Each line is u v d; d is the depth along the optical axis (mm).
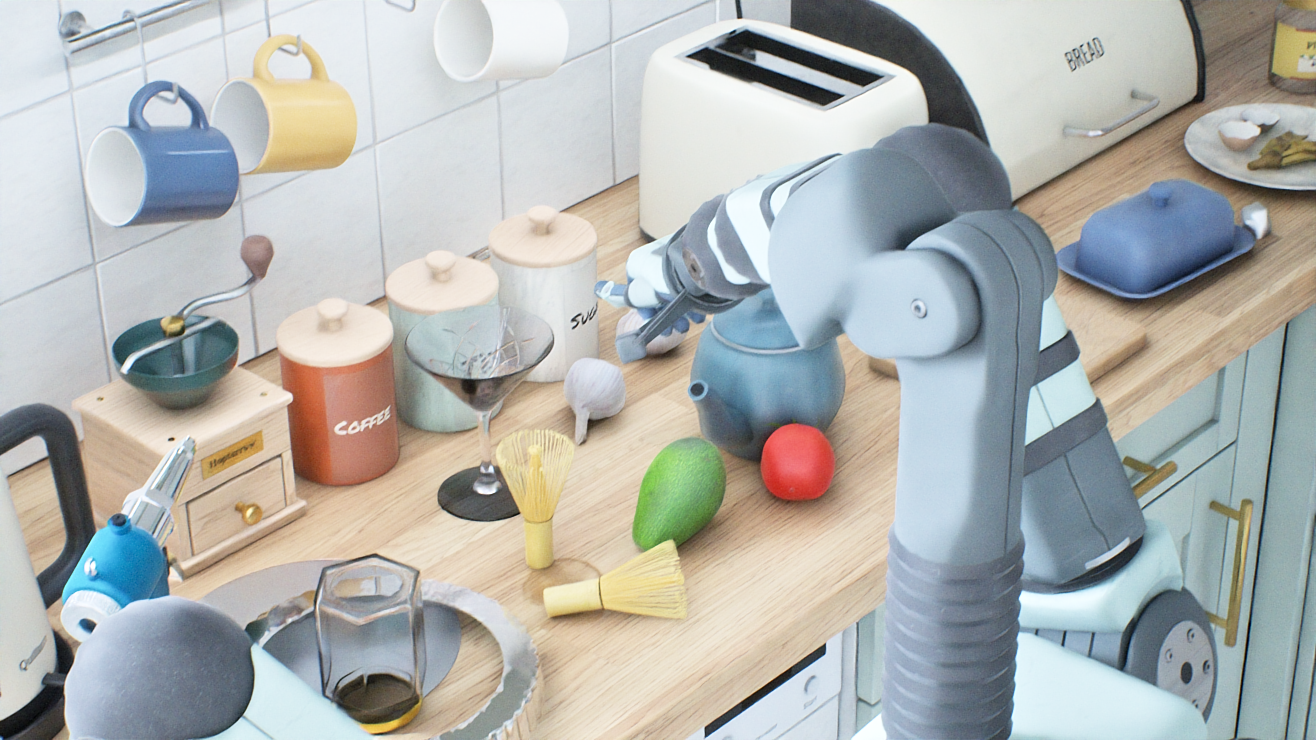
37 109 2013
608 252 2453
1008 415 1178
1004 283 1144
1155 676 1445
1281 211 2514
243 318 2253
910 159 1197
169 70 2098
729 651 1901
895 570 1237
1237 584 2518
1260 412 2522
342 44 2231
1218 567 2571
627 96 2540
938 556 1213
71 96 2035
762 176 1621
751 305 2104
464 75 2264
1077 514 1429
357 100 2267
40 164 2033
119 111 2074
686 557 2007
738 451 2120
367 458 2094
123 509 1543
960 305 1133
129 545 1505
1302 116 2671
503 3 2240
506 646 1861
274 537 2037
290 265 2274
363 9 2237
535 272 2187
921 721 1263
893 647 1261
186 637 1152
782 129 2273
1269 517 2605
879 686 2142
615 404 2161
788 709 2096
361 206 2315
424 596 1916
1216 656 1496
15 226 2035
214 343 2022
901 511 1225
